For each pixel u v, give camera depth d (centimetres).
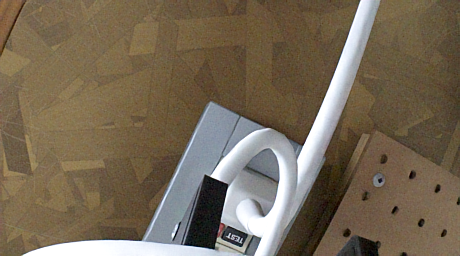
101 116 24.7
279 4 25.1
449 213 24.9
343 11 25.6
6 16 23.6
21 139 24.3
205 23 24.8
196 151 20.9
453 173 27.3
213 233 5.4
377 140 23.9
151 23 24.5
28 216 24.7
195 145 20.9
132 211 25.3
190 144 20.9
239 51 25.1
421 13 26.1
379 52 26.0
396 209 24.8
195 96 25.1
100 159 24.8
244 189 18.3
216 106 20.9
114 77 24.6
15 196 24.5
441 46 26.4
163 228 21.1
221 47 25.0
